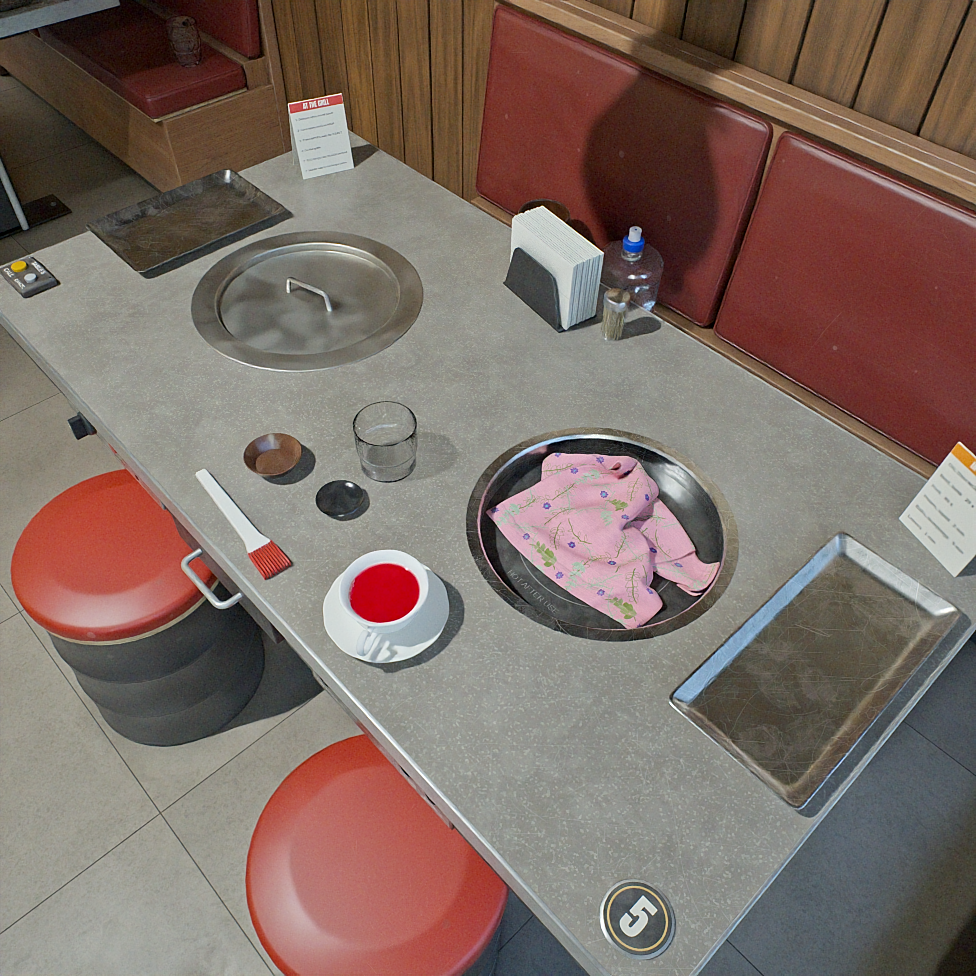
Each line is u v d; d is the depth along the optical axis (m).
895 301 1.558
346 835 1.175
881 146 1.434
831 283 1.626
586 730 0.972
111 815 1.631
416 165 2.530
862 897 1.568
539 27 1.866
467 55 2.146
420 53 2.268
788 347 1.750
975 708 1.818
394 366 1.362
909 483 1.227
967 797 1.693
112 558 1.464
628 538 1.153
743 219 1.717
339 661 1.022
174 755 1.710
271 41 2.710
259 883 1.143
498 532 1.197
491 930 1.120
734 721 0.978
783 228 1.647
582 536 1.180
